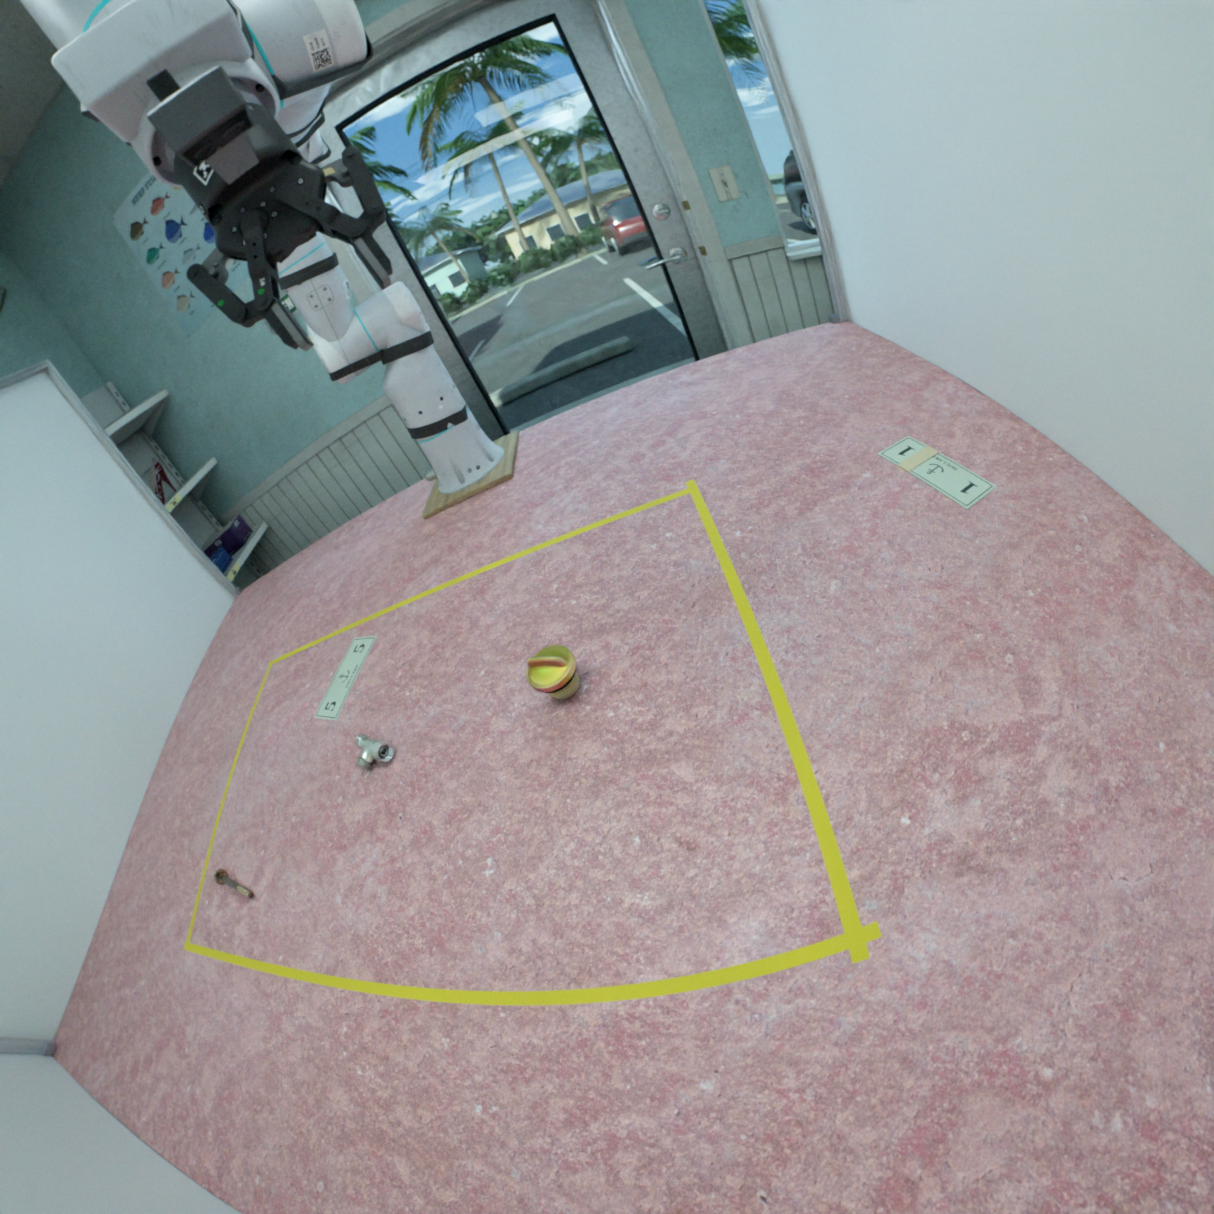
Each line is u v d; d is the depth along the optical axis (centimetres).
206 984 32.7
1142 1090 8.8
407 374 75.4
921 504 47.6
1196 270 16.4
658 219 118.1
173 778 67.6
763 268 124.9
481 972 30.3
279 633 86.8
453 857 39.3
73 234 66.7
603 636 52.3
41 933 34.6
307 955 34.2
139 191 67.6
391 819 44.6
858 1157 13.1
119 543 79.8
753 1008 23.0
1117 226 21.1
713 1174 14.8
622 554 60.6
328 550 105.5
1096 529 34.6
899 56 30.0
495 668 54.9
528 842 38.3
